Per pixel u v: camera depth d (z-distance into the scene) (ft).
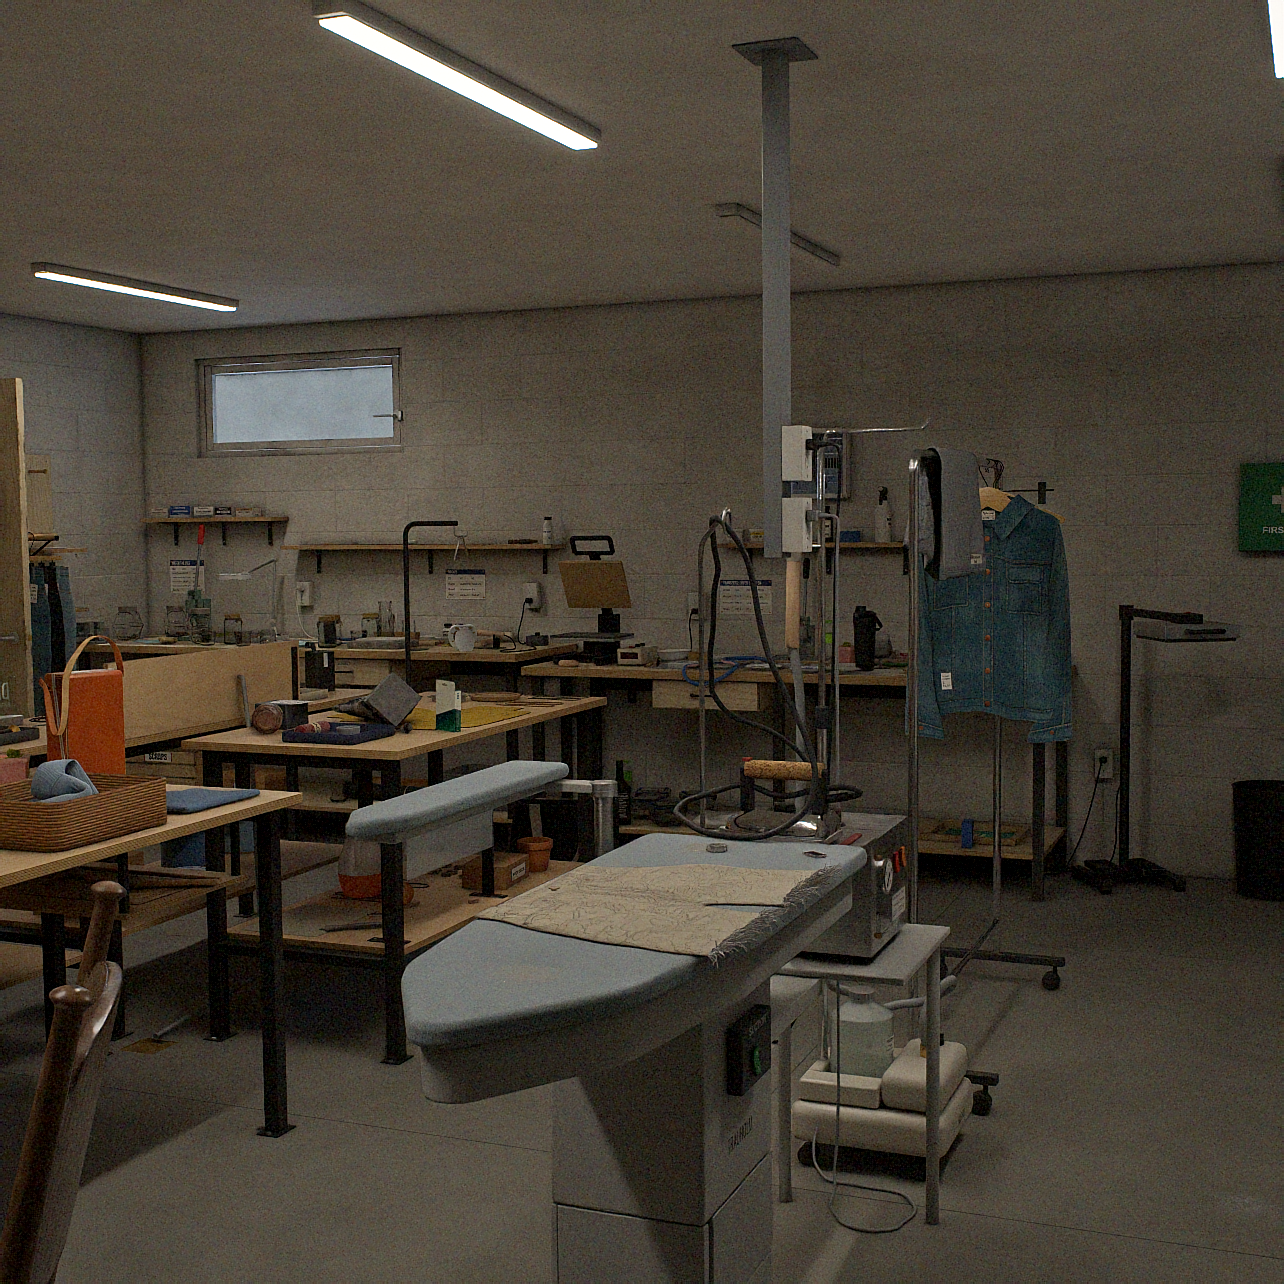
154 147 14.178
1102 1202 11.685
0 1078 14.560
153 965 18.247
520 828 19.945
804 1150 12.398
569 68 11.841
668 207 17.144
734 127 13.676
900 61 11.750
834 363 23.525
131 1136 13.144
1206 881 21.871
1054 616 16.042
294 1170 12.418
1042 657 16.137
